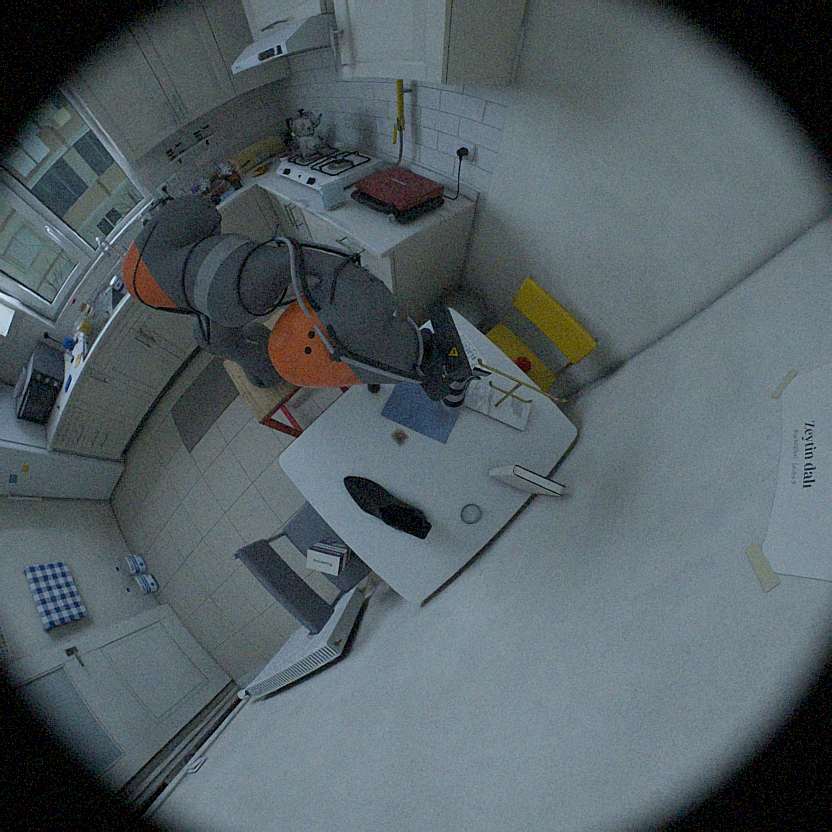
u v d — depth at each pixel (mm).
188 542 1405
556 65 215
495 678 272
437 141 739
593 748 72
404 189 775
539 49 190
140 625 830
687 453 305
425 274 1154
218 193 969
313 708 428
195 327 603
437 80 298
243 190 992
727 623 74
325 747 243
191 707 605
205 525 1444
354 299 276
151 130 361
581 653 208
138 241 216
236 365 1026
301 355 288
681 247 412
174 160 687
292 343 282
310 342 283
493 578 586
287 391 998
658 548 243
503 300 1330
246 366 863
